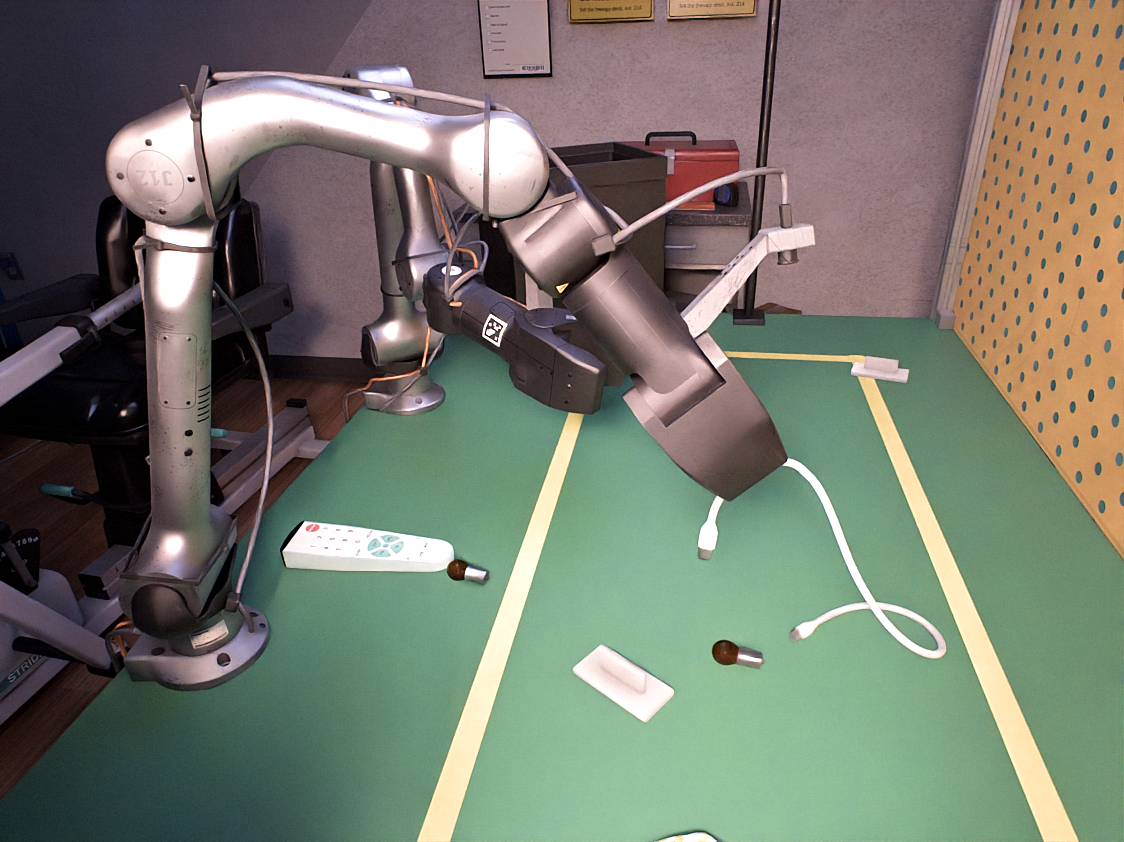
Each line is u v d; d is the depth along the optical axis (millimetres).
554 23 2345
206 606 680
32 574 1558
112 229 1924
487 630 734
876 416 1092
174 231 539
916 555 813
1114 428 827
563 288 566
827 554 819
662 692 649
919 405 1119
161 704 666
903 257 2504
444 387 1228
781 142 2399
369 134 504
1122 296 826
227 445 2542
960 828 542
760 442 580
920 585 771
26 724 1600
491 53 2403
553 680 675
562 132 2497
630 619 741
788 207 571
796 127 2371
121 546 1863
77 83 2697
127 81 2662
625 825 552
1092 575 776
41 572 1599
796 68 2292
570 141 2506
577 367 790
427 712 648
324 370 3100
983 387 1164
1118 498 812
